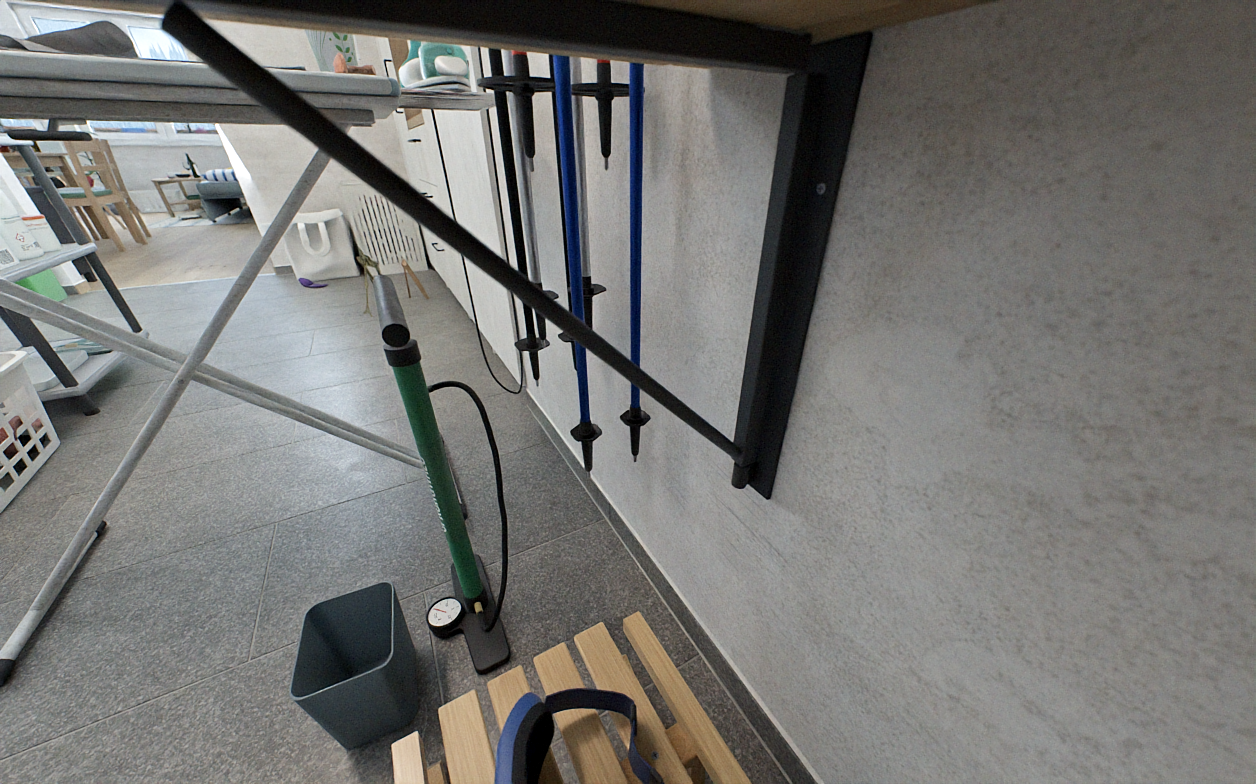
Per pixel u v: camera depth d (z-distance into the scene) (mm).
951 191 270
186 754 627
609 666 516
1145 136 199
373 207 3140
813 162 340
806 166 332
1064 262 233
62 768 612
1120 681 258
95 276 2920
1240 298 188
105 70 493
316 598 846
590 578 886
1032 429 265
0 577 887
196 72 526
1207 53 180
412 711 654
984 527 303
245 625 798
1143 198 204
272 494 1103
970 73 248
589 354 883
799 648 522
